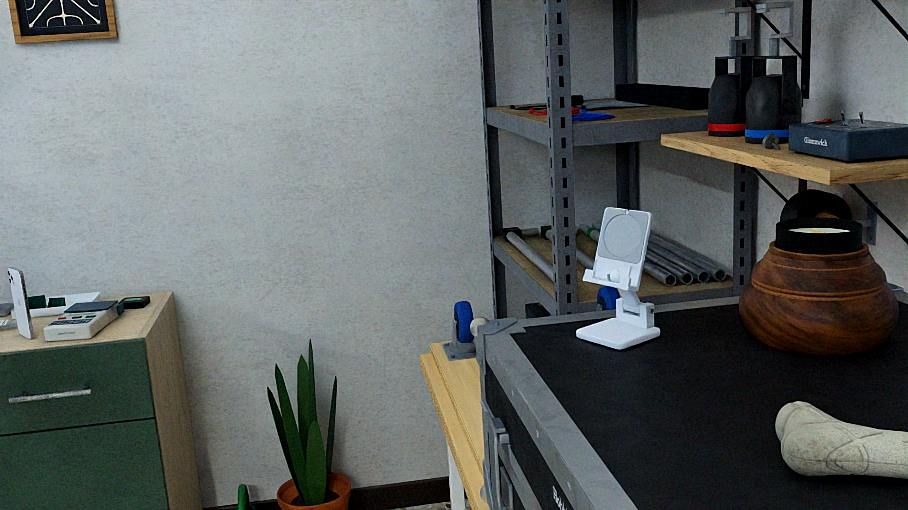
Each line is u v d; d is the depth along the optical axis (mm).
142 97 2271
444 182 2439
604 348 952
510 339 998
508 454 929
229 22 2266
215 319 2419
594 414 785
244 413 2487
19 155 2254
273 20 2282
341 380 2511
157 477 2026
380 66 2347
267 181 2364
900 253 1344
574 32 2409
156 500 2037
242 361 2455
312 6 2289
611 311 1078
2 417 1943
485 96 2335
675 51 2098
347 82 2343
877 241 1397
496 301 2458
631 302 986
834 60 1466
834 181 1124
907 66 1288
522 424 851
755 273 943
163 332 2183
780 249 924
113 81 2252
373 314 2485
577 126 1676
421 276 2484
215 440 2490
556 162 1682
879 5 1208
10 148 2247
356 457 2566
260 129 2333
